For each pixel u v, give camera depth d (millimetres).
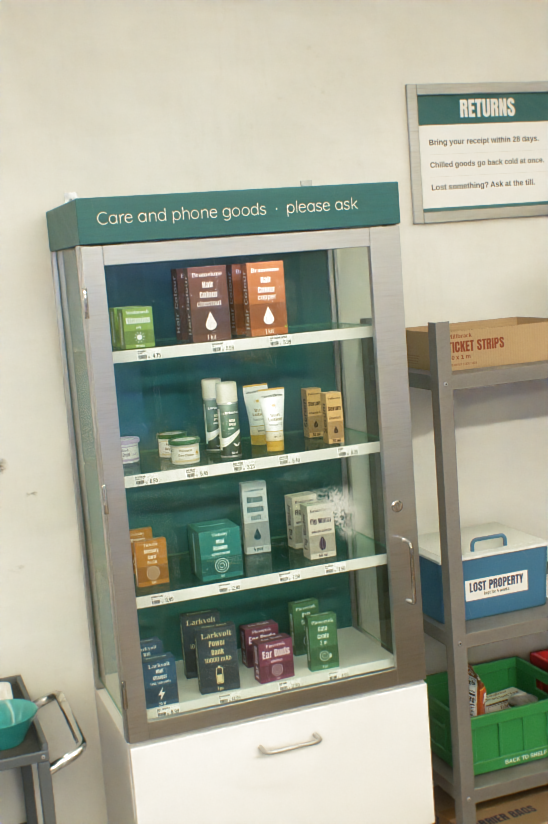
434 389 2462
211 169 2626
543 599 2688
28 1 2445
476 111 2847
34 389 2537
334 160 2731
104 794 2695
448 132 2826
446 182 2839
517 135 2896
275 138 2673
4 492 2537
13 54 2446
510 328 2572
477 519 2977
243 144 2647
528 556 2654
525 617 2616
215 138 2622
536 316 2976
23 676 2596
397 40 2756
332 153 2727
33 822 2590
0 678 2549
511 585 2648
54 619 2608
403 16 2755
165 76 2566
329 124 2717
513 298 2946
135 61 2539
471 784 2578
